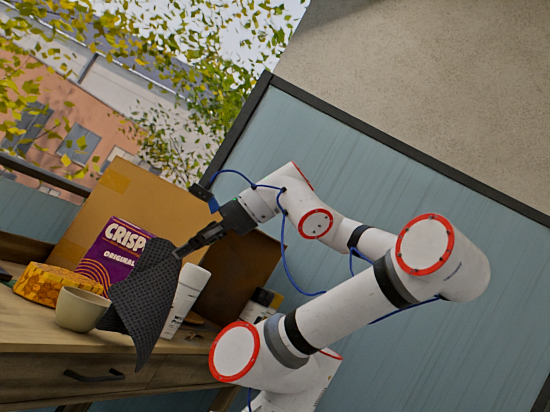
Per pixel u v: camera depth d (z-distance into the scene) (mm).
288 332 1128
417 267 1026
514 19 2503
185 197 1728
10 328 1135
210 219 1718
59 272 1422
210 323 2107
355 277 1109
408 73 2498
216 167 2328
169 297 1327
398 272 1049
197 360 1760
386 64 2506
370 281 1080
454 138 2458
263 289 2000
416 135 2467
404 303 1086
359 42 2522
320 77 2512
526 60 2482
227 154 2334
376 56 2512
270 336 1128
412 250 1043
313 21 2539
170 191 1732
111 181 1741
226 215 1321
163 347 1500
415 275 1024
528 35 2493
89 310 1269
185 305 1589
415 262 1032
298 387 1245
